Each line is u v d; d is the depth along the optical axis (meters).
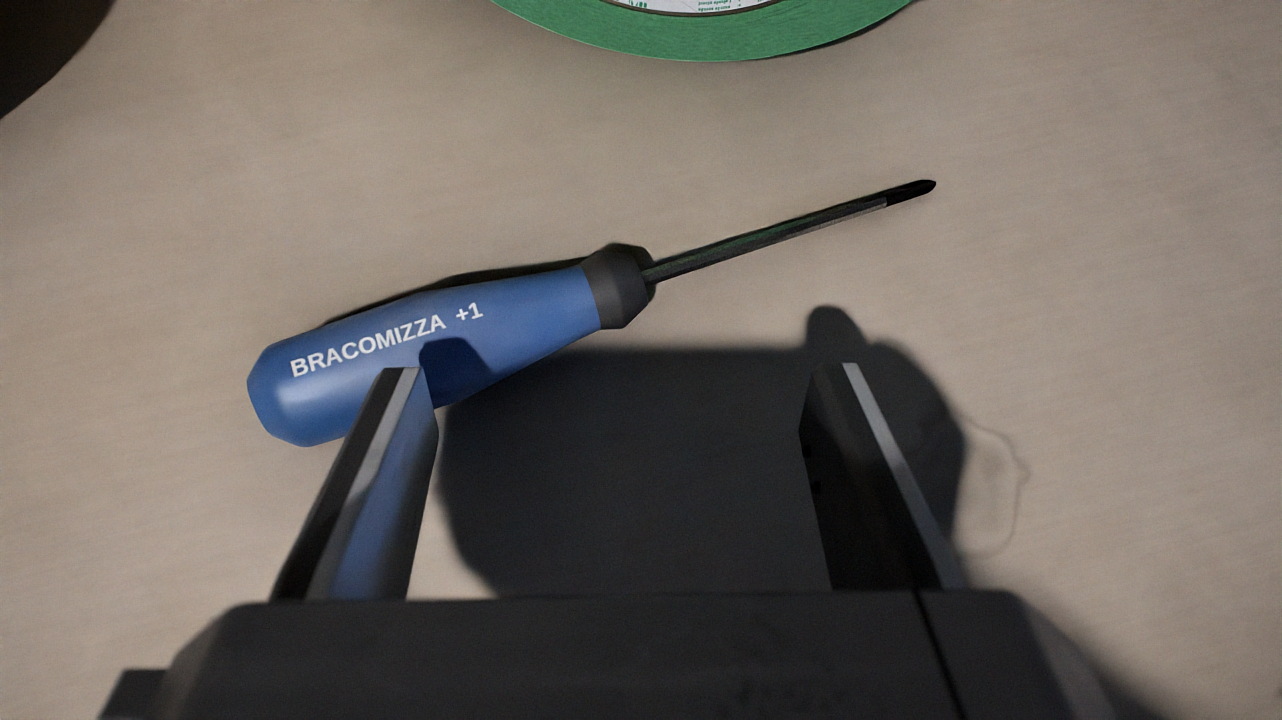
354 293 0.184
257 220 0.185
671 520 0.182
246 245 0.184
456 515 0.180
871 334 0.189
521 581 0.179
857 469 0.117
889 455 0.118
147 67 0.187
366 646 0.077
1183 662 0.184
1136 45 0.199
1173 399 0.190
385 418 0.125
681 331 0.187
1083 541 0.186
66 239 0.182
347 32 0.191
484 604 0.081
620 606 0.081
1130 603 0.185
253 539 0.177
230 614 0.081
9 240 0.182
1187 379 0.191
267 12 0.190
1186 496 0.188
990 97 0.196
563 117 0.191
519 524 0.180
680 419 0.184
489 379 0.166
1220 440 0.190
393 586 0.121
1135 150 0.196
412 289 0.185
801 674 0.076
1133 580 0.185
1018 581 0.184
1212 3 0.201
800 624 0.080
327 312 0.183
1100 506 0.187
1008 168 0.194
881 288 0.190
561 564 0.180
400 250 0.186
